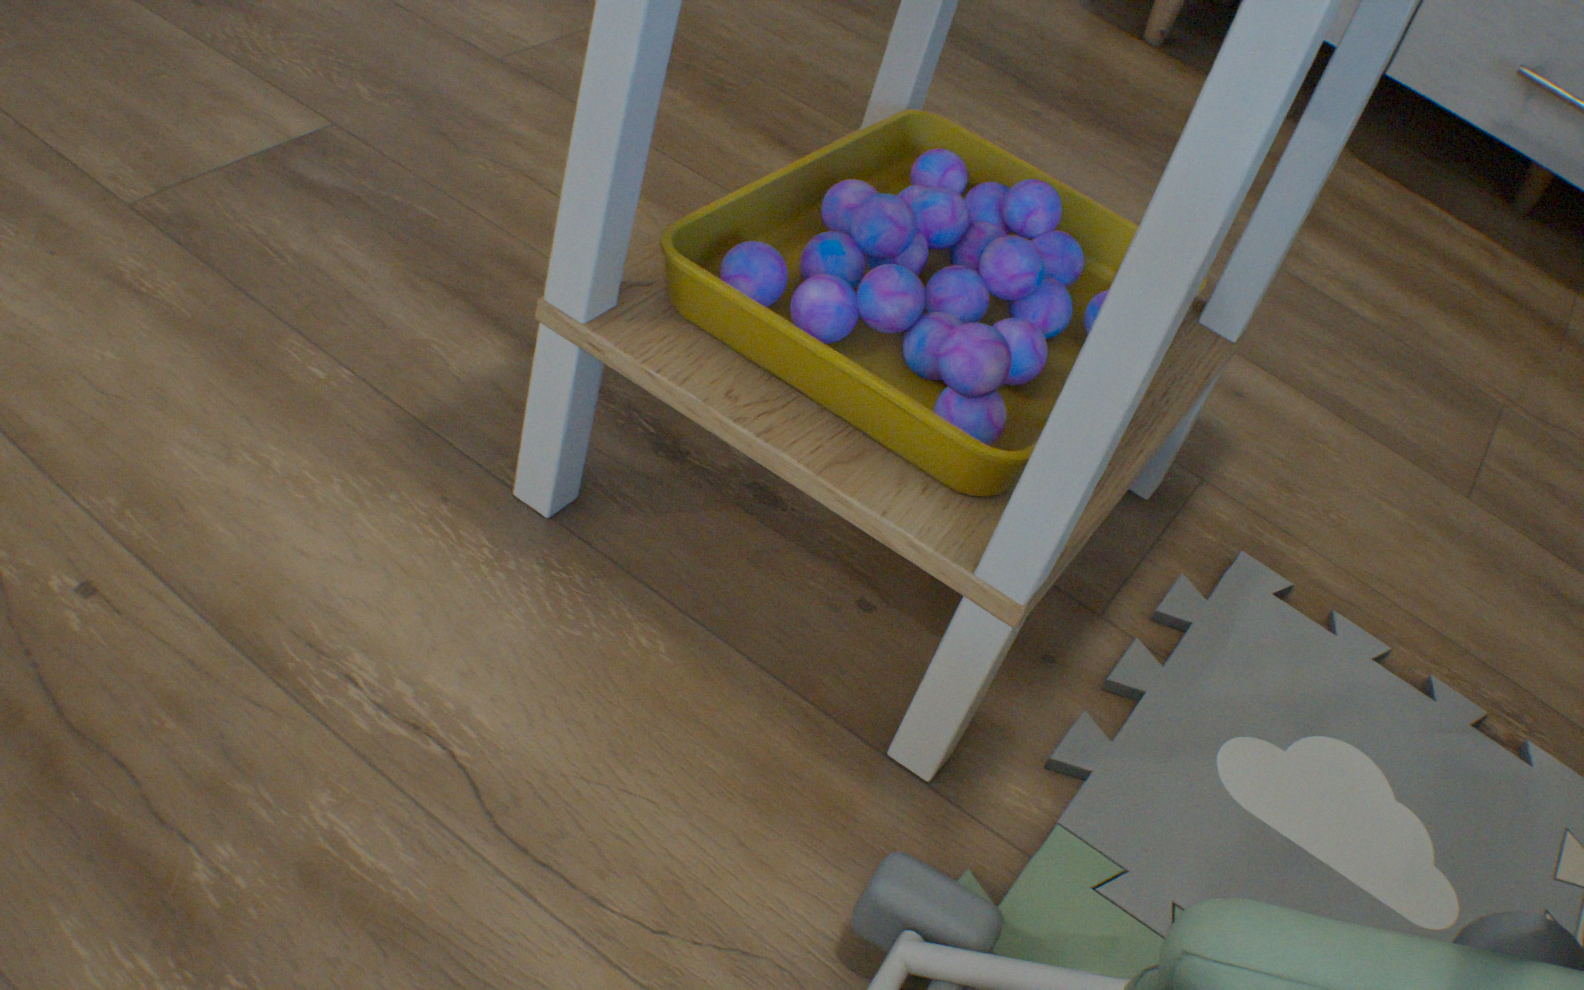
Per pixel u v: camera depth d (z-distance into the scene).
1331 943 0.415
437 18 1.196
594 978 0.600
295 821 0.614
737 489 0.851
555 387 0.731
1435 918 0.734
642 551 0.793
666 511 0.821
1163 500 0.958
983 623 0.651
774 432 0.675
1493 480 1.106
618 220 0.667
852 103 1.273
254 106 1.023
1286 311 1.210
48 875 0.559
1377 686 0.862
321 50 1.108
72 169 0.911
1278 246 0.810
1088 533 0.685
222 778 0.618
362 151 1.013
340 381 0.828
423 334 0.879
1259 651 0.856
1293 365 1.144
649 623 0.756
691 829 0.670
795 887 0.661
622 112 0.616
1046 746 0.767
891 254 0.745
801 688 0.752
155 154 0.947
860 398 0.672
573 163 0.647
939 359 0.663
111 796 0.595
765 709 0.735
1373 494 1.038
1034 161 1.285
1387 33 0.711
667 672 0.735
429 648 0.705
